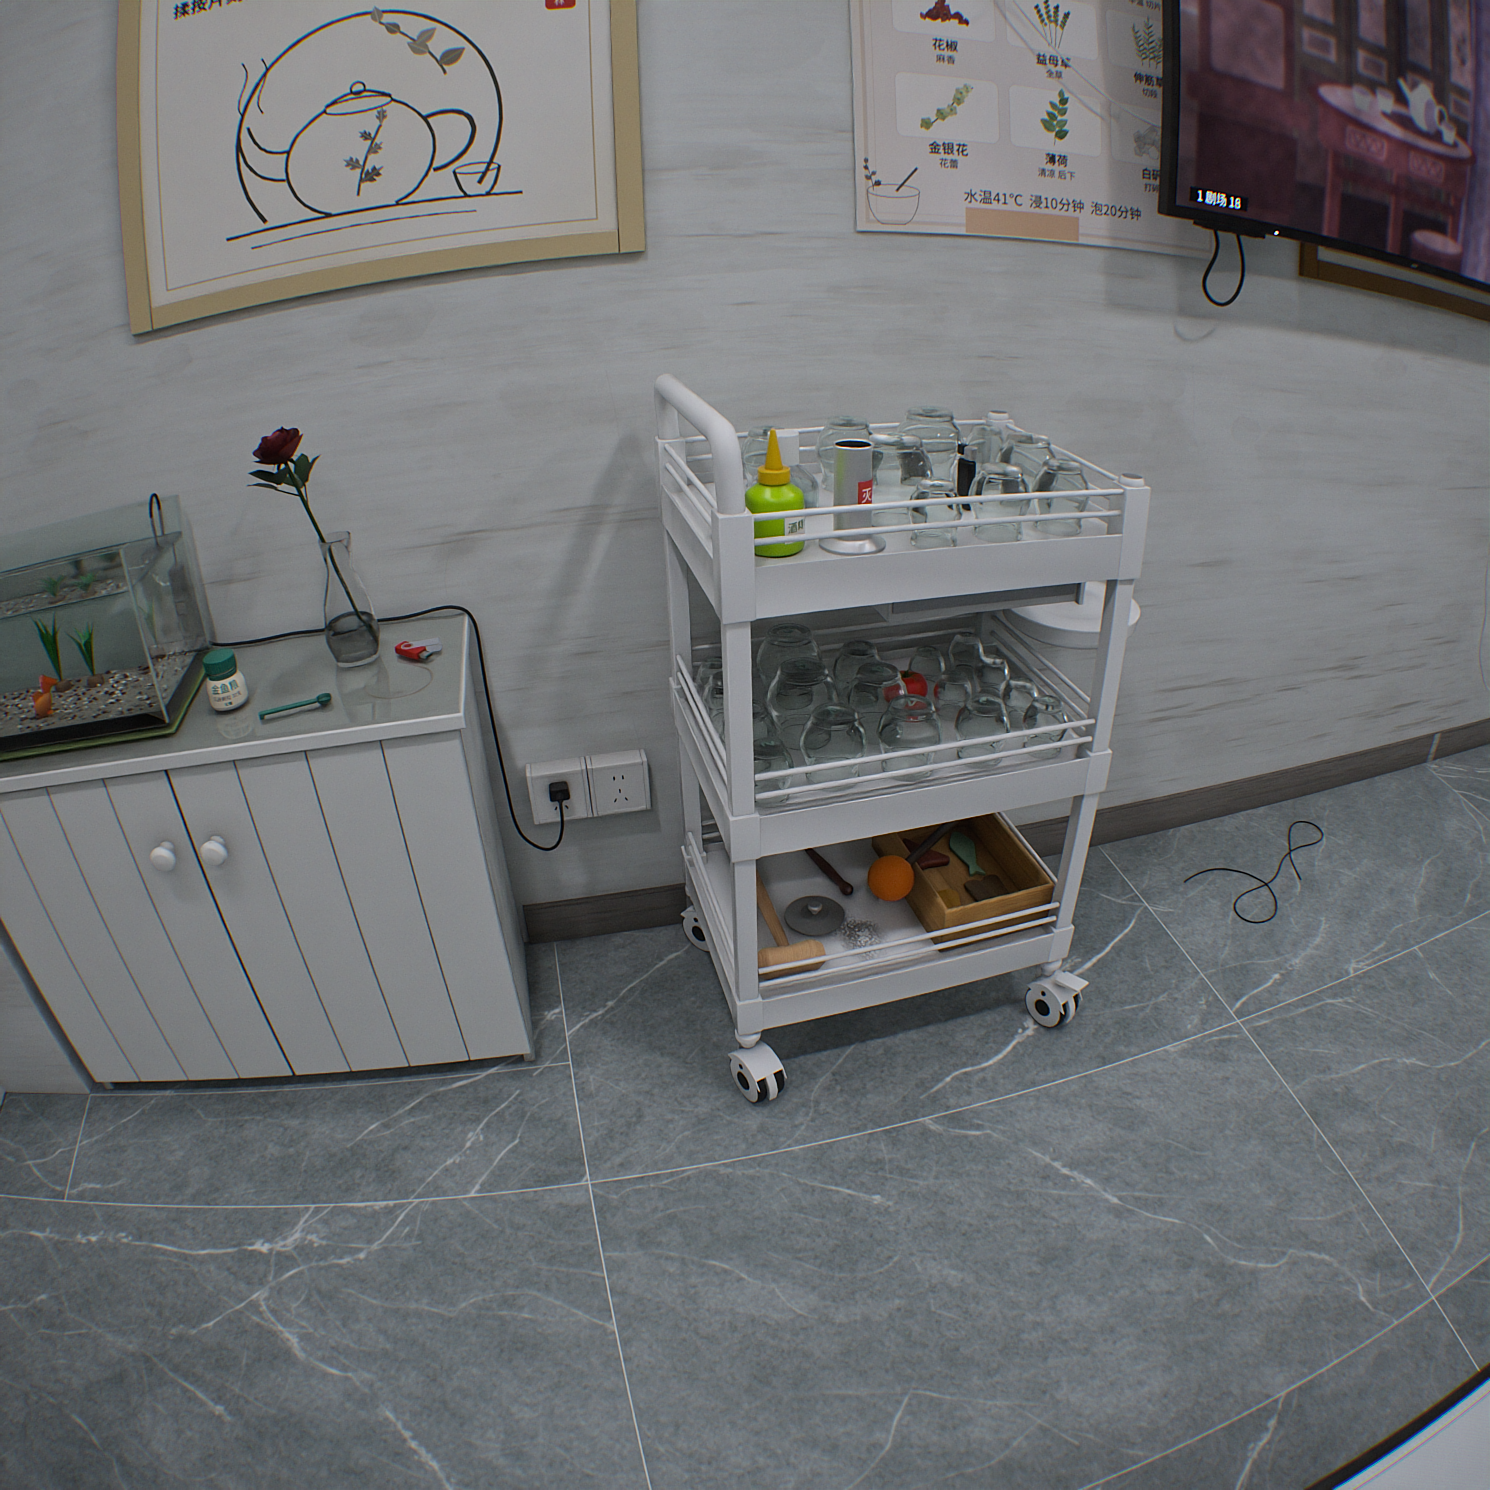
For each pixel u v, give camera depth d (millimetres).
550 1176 1181
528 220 1061
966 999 1445
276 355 1073
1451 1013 1265
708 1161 1204
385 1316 970
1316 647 1670
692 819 1462
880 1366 921
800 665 1208
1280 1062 1254
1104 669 1110
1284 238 1249
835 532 949
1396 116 1026
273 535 1184
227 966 1154
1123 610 1073
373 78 922
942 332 1243
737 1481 795
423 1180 1164
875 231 1153
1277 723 1739
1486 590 1663
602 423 1216
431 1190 1150
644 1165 1199
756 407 1248
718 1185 1169
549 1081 1329
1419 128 1040
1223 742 1725
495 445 1199
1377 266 1289
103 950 1101
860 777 1101
